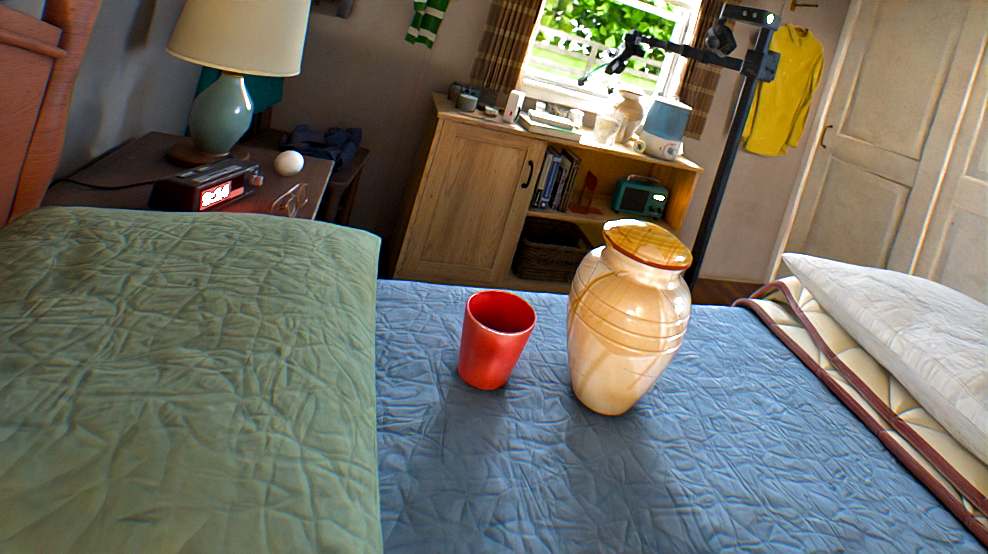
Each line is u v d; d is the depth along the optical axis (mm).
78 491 324
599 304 679
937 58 2474
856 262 2575
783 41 2729
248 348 462
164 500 334
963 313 993
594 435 663
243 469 369
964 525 710
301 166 1150
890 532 657
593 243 2548
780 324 1121
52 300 461
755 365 958
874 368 959
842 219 2711
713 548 560
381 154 2127
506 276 1996
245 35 1011
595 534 534
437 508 509
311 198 1071
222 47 994
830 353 1008
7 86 608
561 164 2161
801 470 718
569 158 2131
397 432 583
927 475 765
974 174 2231
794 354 1042
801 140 3006
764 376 929
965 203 2227
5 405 353
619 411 707
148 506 329
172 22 1162
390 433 579
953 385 788
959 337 888
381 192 2147
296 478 383
